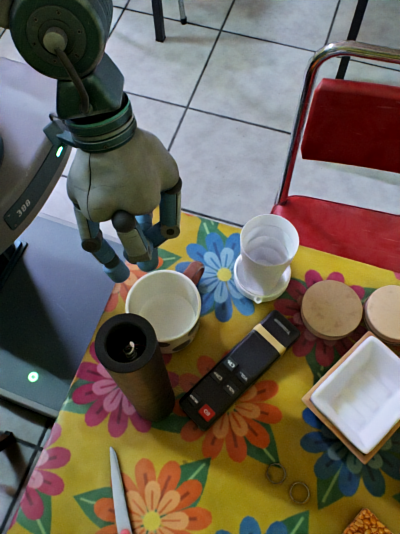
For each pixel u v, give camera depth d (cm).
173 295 67.6
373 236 105.4
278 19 196.9
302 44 191.2
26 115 71.5
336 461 59.9
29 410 126.1
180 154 171.0
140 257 51.5
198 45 191.7
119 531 56.4
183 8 190.4
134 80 184.9
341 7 199.2
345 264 70.4
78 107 40.8
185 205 162.7
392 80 183.2
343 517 57.4
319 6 199.6
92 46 37.1
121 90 42.8
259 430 61.4
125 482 59.2
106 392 63.6
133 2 201.9
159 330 66.1
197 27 195.7
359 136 86.6
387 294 66.1
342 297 66.1
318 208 108.5
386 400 60.4
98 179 45.6
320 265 70.4
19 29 36.1
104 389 63.7
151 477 59.4
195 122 176.5
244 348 63.4
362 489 58.6
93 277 124.8
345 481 58.9
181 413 62.4
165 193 50.1
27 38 36.4
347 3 200.0
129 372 39.7
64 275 125.2
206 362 65.0
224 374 62.1
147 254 51.3
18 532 57.3
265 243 66.8
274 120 176.4
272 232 64.5
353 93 79.7
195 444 60.9
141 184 45.1
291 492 58.5
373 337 61.0
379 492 58.4
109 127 42.6
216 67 187.0
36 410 113.4
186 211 161.7
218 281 69.6
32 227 130.9
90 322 120.0
